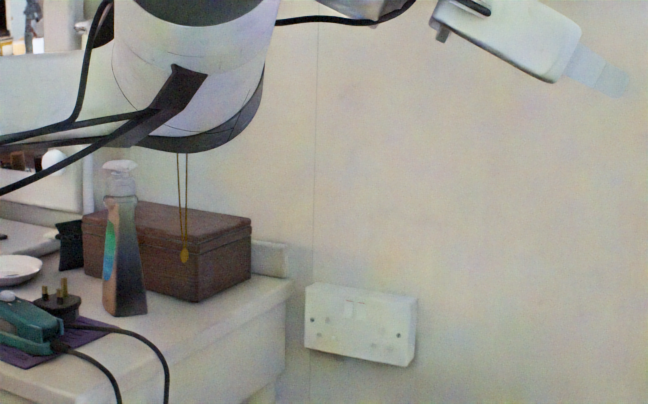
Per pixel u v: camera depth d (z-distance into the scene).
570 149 0.968
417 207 1.064
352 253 1.113
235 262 1.065
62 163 0.462
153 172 1.229
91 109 0.515
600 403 1.001
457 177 1.035
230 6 0.429
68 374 0.783
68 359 0.819
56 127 0.453
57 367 0.797
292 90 1.110
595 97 0.945
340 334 1.102
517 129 0.992
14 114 0.492
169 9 0.424
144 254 1.028
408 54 1.034
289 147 1.126
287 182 1.136
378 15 0.496
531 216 1.003
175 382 0.907
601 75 0.472
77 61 0.524
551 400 1.029
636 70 0.918
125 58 0.482
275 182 1.144
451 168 1.036
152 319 0.950
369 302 1.076
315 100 1.098
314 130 1.106
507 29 0.420
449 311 1.069
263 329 1.084
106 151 1.261
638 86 0.920
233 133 0.548
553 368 1.021
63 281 0.918
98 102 0.517
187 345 0.901
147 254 1.026
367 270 1.108
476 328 1.057
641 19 0.905
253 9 0.438
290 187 1.136
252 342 1.060
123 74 0.500
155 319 0.950
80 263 1.125
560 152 0.974
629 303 0.966
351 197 1.100
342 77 1.077
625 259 0.960
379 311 1.072
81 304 0.986
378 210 1.087
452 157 1.033
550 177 0.985
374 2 0.488
